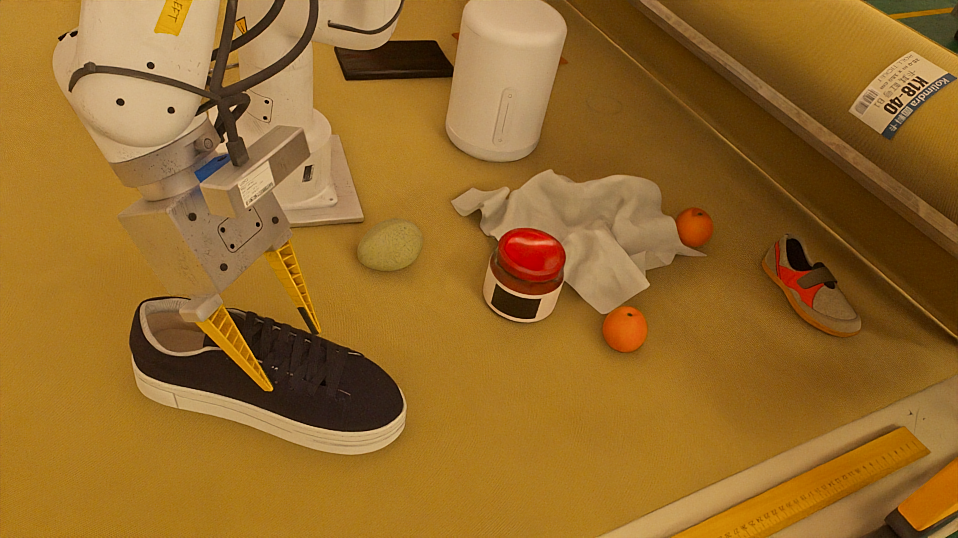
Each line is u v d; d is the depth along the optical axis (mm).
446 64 1171
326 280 807
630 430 726
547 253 784
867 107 677
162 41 438
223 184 468
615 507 661
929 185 644
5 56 1017
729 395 780
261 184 493
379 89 1114
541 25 908
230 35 474
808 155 1009
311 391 620
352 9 690
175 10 438
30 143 894
